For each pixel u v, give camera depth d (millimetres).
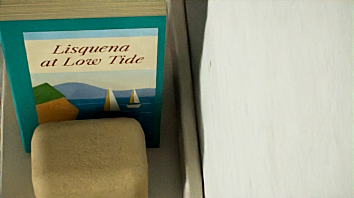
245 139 448
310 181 303
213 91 580
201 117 664
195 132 686
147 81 643
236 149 482
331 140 272
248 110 435
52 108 665
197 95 688
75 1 581
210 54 589
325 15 273
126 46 604
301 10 307
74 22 577
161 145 730
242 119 456
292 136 331
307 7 297
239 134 469
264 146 393
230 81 496
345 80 253
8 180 707
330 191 275
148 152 726
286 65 337
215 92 569
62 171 630
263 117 393
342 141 259
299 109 317
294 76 323
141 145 649
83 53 607
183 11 749
